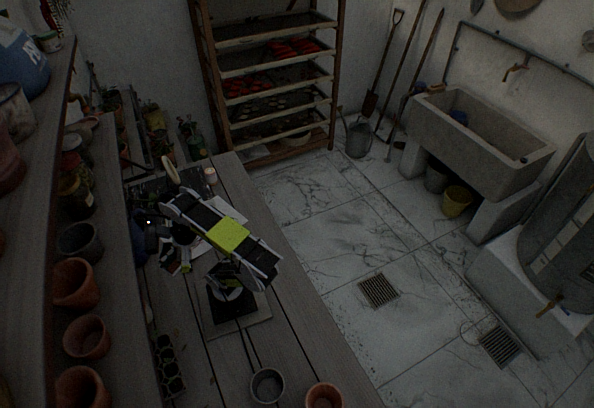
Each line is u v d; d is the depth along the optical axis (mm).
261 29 2104
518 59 1879
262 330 958
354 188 2599
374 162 2825
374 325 1814
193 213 720
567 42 1559
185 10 2033
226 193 1388
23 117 501
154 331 870
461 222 2331
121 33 1943
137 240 1044
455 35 2194
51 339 293
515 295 1653
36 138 515
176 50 2181
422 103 2146
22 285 317
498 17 1890
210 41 1837
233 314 880
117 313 605
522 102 1962
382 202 2486
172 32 2089
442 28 2326
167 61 2202
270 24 2174
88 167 845
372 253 2158
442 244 2198
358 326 1812
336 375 864
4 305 299
